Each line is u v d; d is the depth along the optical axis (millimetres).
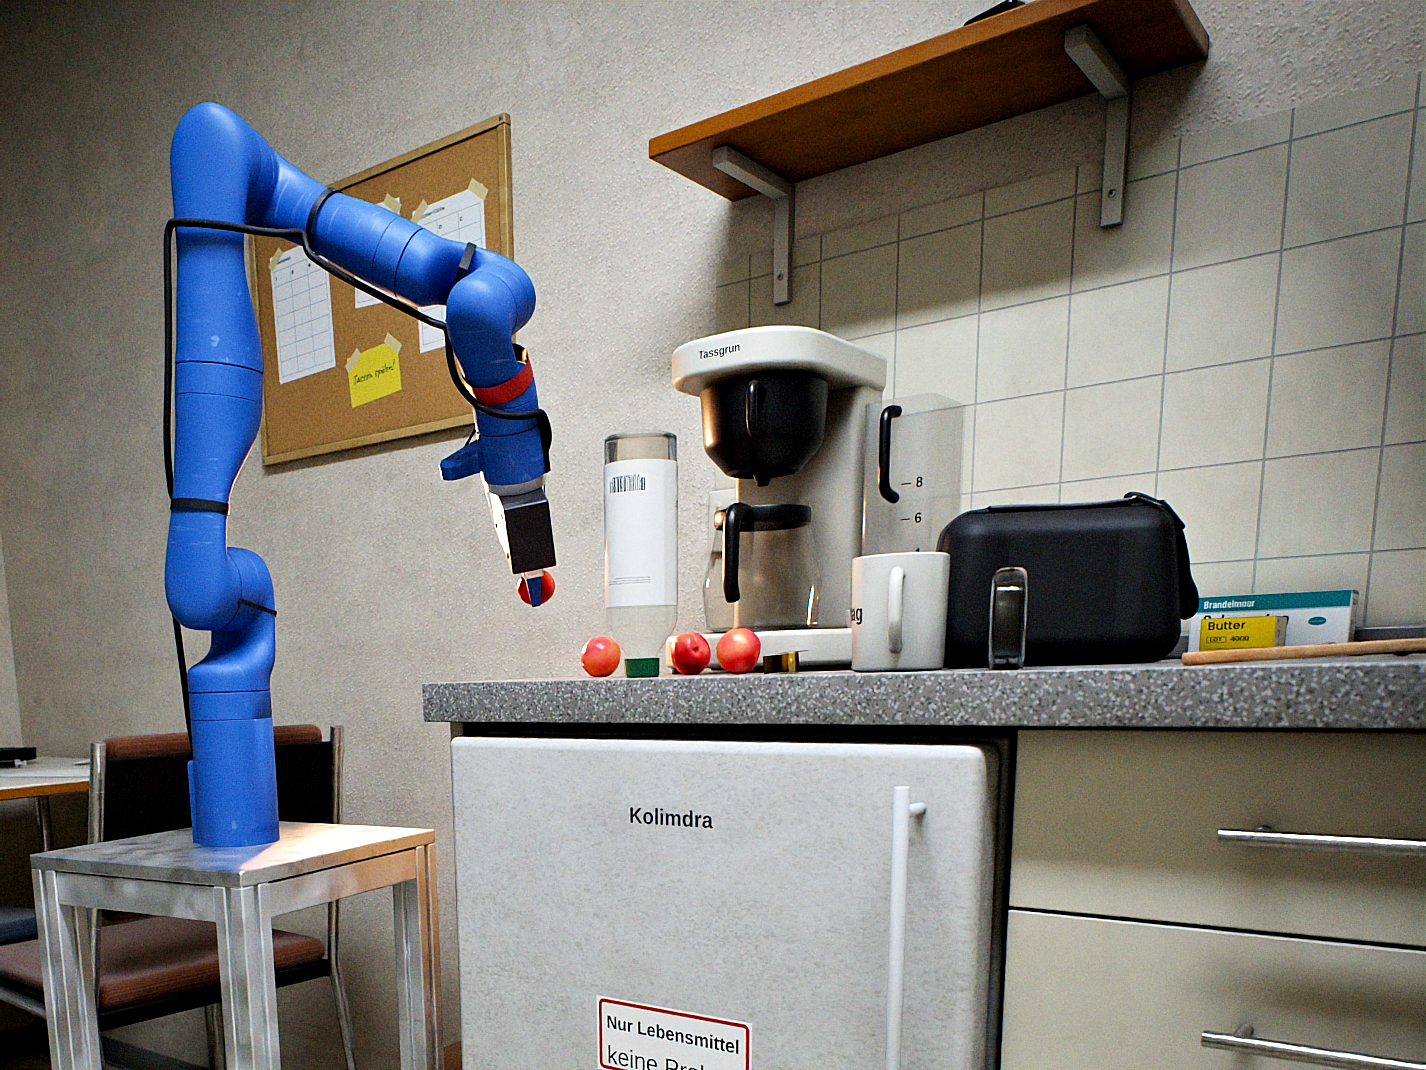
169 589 1332
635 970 1160
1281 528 1266
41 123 2545
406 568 2081
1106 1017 929
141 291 2421
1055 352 1376
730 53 1570
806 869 1027
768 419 1266
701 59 1597
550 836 1200
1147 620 1050
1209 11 1241
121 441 2544
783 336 1236
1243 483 1281
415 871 1451
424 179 1907
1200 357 1288
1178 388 1305
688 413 1691
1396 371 1186
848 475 1367
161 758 1735
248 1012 1227
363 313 2034
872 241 1486
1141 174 1295
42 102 2531
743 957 1081
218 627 1346
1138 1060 919
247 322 1264
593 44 1694
